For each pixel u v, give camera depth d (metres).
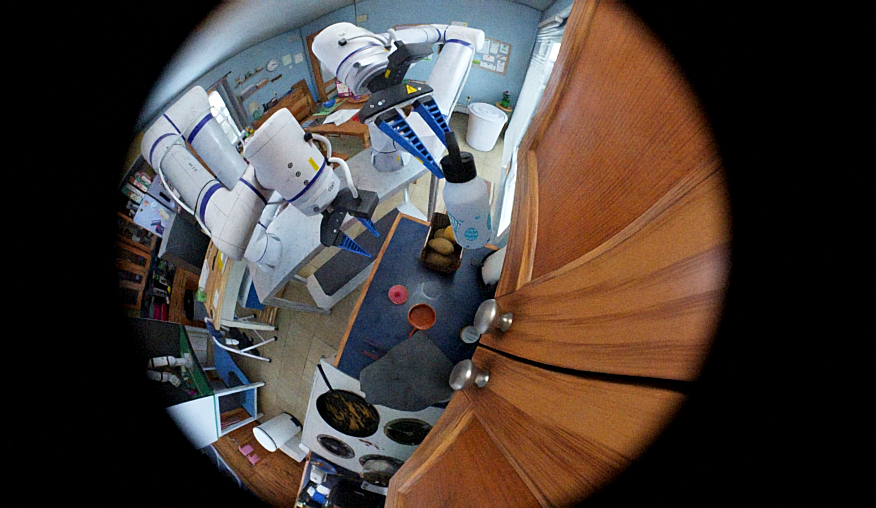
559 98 0.126
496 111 1.820
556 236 0.127
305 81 2.163
